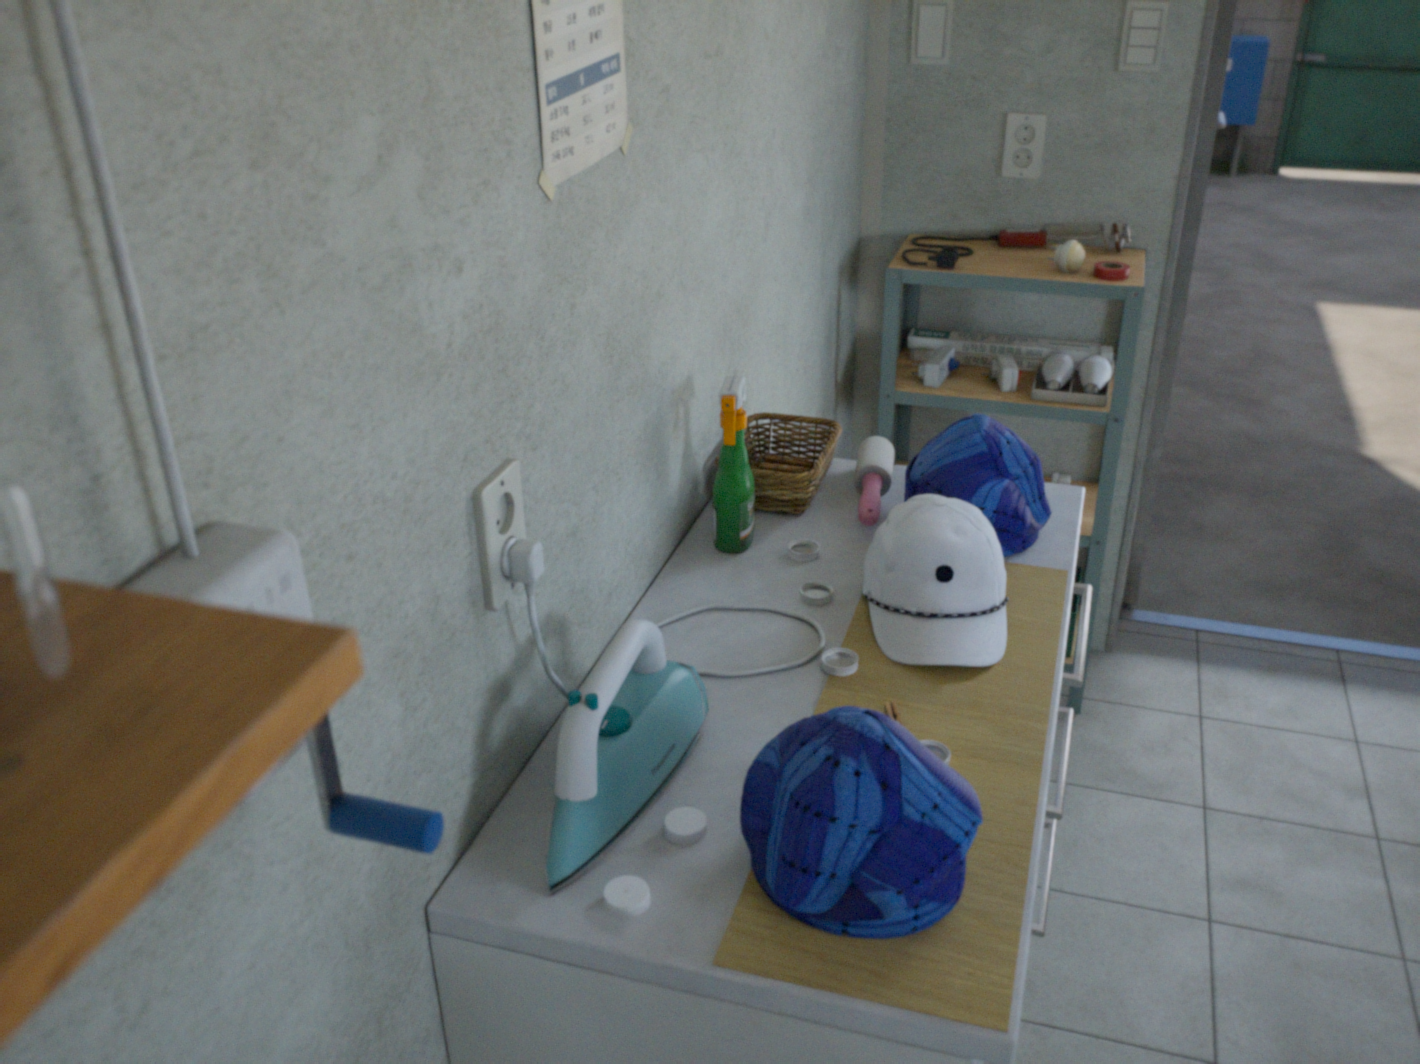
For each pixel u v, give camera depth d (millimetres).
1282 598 3063
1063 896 2196
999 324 2596
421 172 931
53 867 333
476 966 1104
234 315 751
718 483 1600
